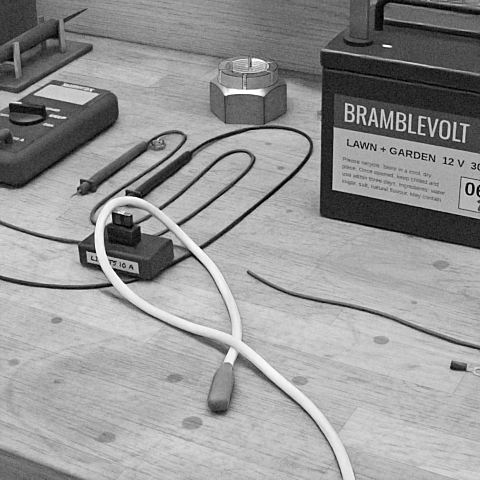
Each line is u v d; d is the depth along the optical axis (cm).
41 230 102.9
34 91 120.8
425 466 75.2
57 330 89.4
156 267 95.1
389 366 84.8
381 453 76.5
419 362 85.1
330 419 79.7
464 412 80.0
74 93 120.0
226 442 77.8
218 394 80.1
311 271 96.3
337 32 128.9
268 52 134.4
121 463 76.0
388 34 99.1
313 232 101.8
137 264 94.4
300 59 132.8
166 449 77.2
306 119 122.3
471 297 92.5
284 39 132.6
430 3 96.7
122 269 95.4
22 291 94.3
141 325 89.9
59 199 107.8
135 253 94.7
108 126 121.6
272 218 104.1
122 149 116.7
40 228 103.2
